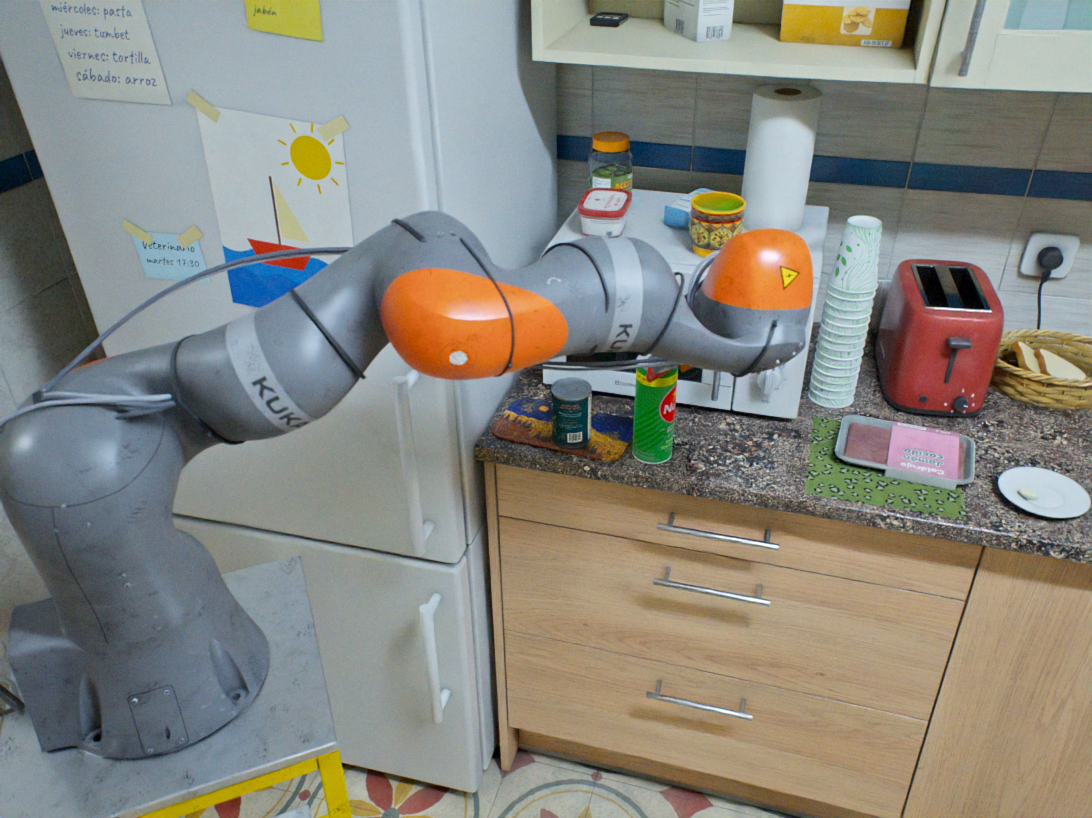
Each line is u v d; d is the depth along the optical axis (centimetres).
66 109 133.3
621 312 103.2
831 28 149.2
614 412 164.3
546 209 183.9
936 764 172.3
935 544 146.8
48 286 179.7
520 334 96.3
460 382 150.2
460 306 93.1
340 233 132.3
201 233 138.4
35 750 115.7
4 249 169.4
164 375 100.9
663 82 177.1
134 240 142.4
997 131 167.4
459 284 94.2
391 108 120.4
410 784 205.6
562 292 99.0
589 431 154.5
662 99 178.7
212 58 123.3
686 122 179.9
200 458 164.8
